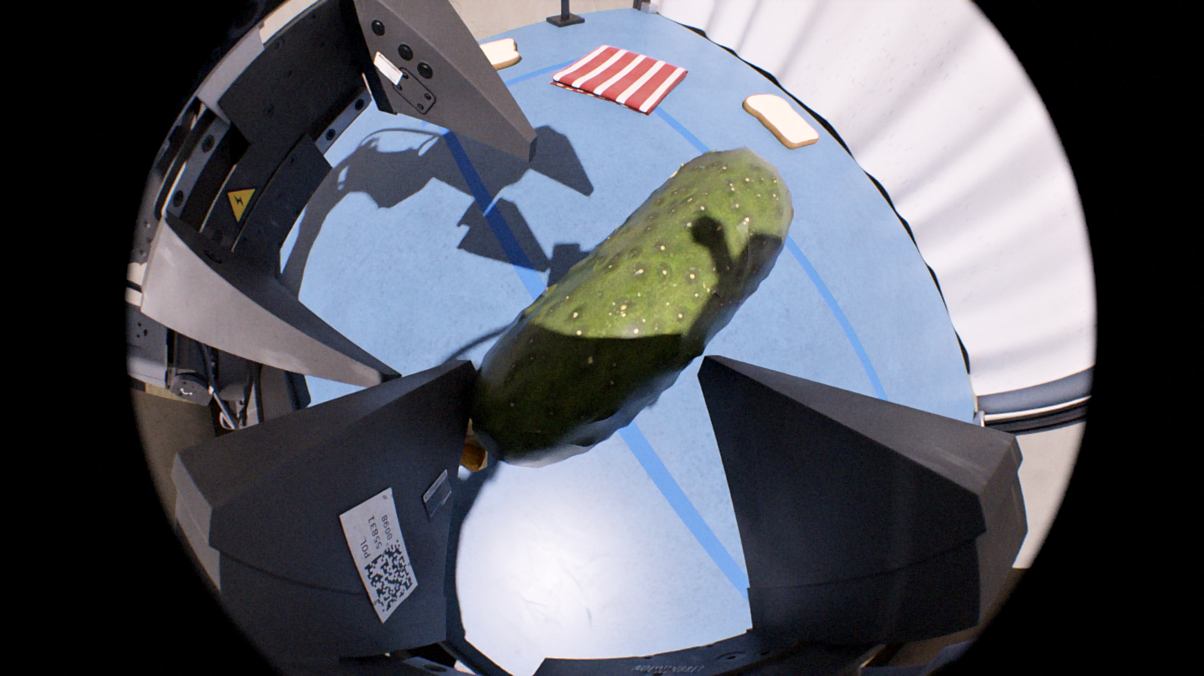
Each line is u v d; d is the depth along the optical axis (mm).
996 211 138
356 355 63
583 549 201
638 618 184
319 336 54
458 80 65
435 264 250
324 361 52
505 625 170
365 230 253
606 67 334
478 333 238
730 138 320
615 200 279
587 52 356
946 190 227
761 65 393
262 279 50
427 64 59
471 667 130
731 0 299
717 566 202
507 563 191
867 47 194
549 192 276
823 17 206
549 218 269
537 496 210
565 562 196
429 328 235
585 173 285
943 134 177
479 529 197
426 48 52
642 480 220
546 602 183
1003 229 138
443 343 233
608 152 295
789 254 283
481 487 207
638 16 423
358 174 271
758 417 61
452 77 64
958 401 264
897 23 110
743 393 70
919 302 295
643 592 192
